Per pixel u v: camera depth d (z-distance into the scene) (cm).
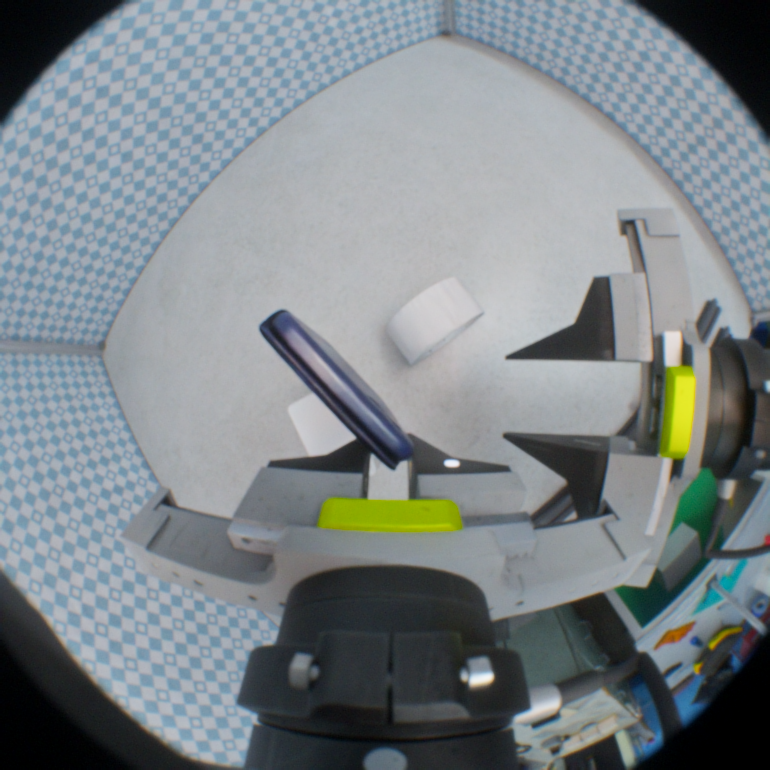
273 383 44.7
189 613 34.6
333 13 22.6
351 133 41.4
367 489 12.9
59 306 35.4
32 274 24.5
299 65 32.8
